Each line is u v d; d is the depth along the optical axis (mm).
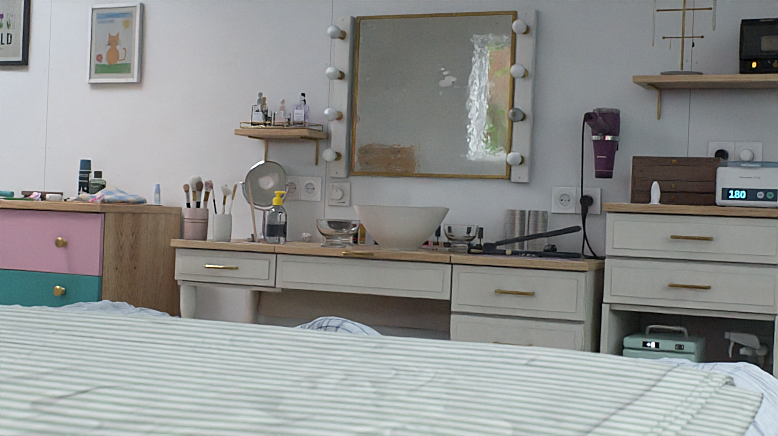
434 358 760
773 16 3406
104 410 540
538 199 3689
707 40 3482
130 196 4013
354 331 1798
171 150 4259
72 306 2213
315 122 4018
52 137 4483
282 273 3510
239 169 4140
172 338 824
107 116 4378
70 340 800
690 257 3070
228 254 3590
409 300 3831
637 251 3127
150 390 602
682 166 3266
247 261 3560
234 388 618
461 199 3795
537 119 3694
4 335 814
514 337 3209
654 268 3108
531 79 3673
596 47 3620
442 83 3818
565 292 3152
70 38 4454
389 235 3443
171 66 4263
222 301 4161
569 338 3146
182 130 4240
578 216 3636
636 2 3571
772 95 3404
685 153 3504
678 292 3079
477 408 575
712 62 3475
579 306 3138
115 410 541
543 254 3252
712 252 3044
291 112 4057
